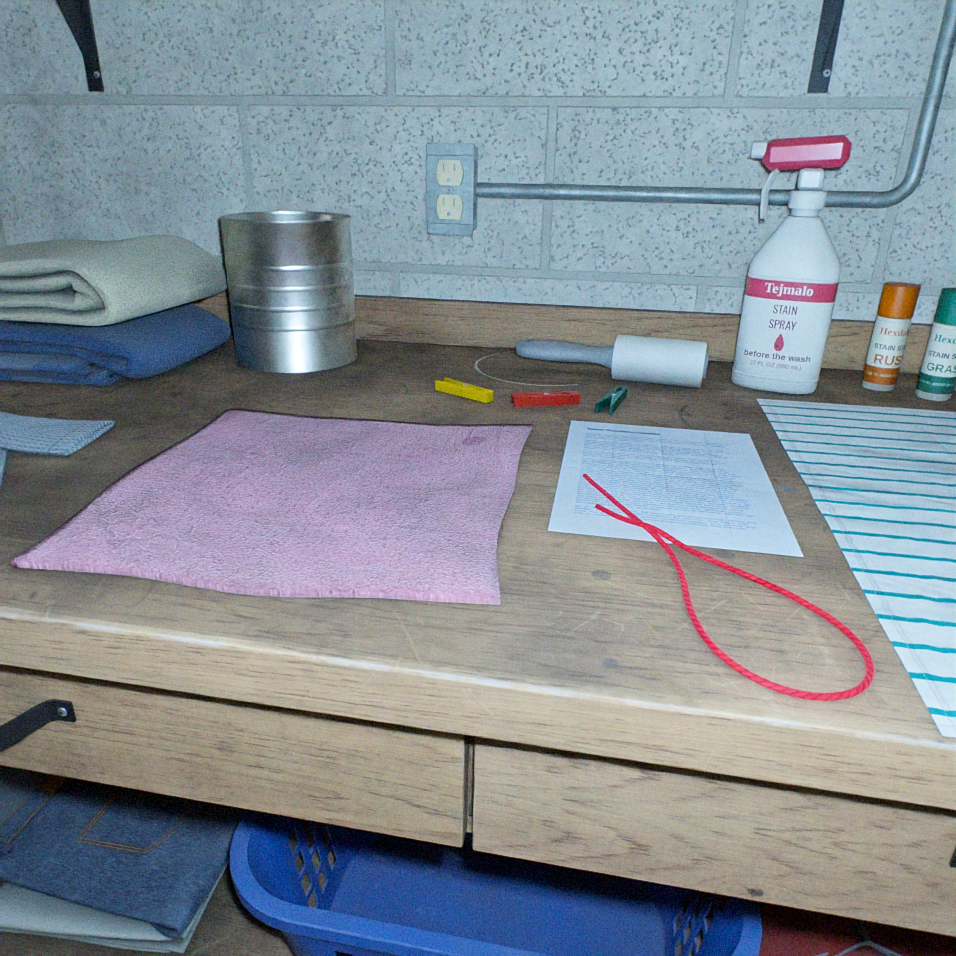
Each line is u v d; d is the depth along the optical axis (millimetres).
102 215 1053
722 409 767
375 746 451
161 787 505
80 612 413
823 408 772
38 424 666
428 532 496
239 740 472
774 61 829
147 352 814
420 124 924
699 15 825
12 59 991
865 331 899
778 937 889
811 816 409
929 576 461
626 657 383
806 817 410
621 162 898
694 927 860
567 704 360
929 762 334
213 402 762
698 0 819
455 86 900
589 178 912
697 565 471
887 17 794
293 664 384
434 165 894
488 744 433
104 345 788
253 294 839
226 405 753
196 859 984
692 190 868
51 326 818
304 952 790
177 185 1015
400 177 954
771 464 630
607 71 863
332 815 483
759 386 829
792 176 869
